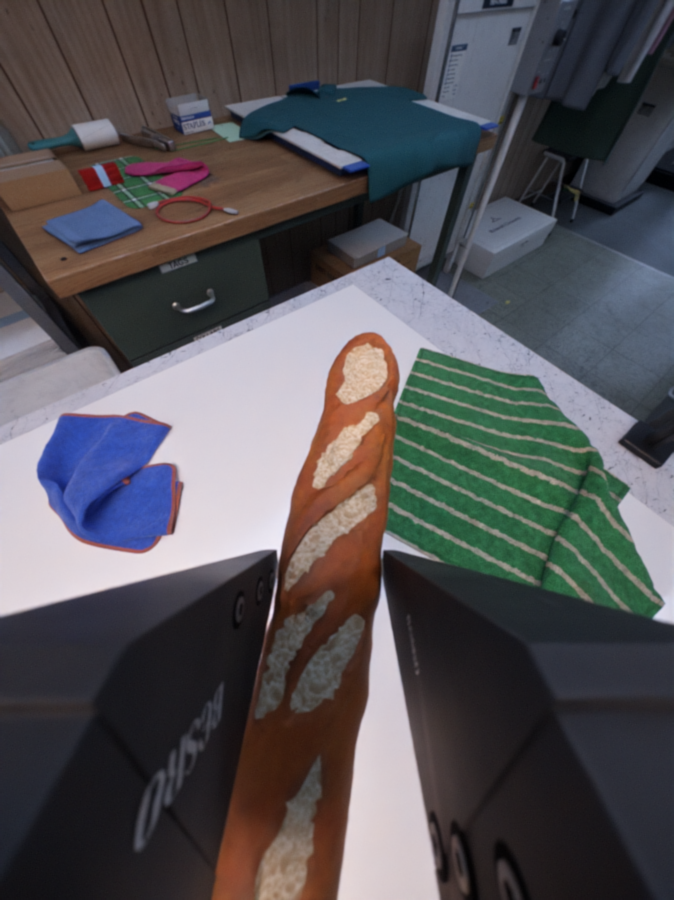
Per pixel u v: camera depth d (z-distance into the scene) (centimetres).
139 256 64.6
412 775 27.7
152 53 89.2
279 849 7.7
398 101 109.9
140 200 74.2
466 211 187.4
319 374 51.6
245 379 50.5
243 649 7.3
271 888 7.4
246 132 95.5
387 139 90.3
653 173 307.0
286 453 43.8
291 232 154.2
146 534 36.3
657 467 44.1
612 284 220.6
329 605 10.0
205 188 78.8
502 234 215.8
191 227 68.9
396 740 28.8
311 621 9.9
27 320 93.5
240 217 72.1
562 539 36.6
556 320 198.4
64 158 85.4
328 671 9.2
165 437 44.6
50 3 74.4
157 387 49.1
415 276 67.0
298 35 106.3
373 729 29.2
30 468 41.5
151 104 95.7
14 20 73.0
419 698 6.9
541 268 228.3
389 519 39.0
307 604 9.9
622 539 36.7
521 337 189.1
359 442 12.8
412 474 42.3
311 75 116.2
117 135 89.5
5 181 66.6
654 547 38.6
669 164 309.1
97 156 86.8
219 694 5.8
